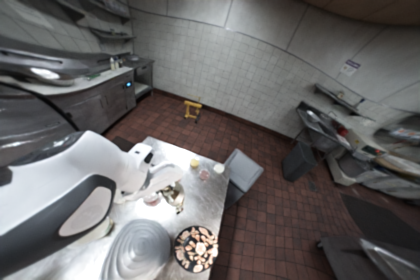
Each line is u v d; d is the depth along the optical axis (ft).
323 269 4.172
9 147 3.087
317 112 8.293
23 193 0.421
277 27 5.758
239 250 4.128
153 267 1.347
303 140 10.214
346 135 8.276
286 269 3.871
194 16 6.164
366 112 7.206
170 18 6.369
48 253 0.446
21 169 0.418
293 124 9.511
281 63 7.027
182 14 6.149
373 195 8.675
